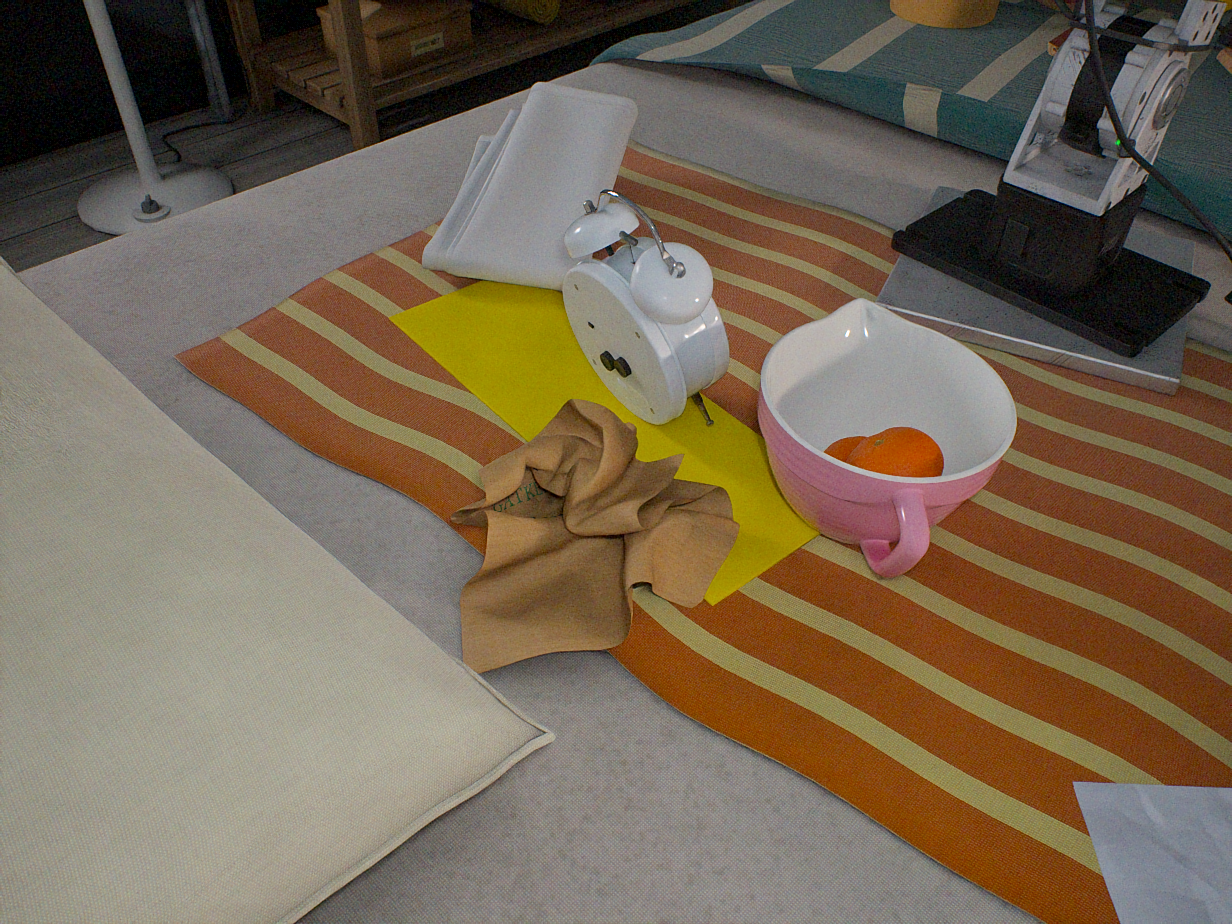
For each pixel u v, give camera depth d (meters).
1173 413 0.690
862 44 1.200
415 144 0.989
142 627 0.390
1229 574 0.581
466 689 0.421
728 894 0.439
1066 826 0.463
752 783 0.479
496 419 0.674
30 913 0.323
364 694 0.399
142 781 0.352
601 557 0.580
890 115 0.998
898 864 0.451
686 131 1.022
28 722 0.357
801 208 0.898
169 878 0.342
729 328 0.758
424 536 0.595
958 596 0.565
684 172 0.947
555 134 0.865
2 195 2.052
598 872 0.446
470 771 0.409
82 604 0.393
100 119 2.238
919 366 0.609
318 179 0.931
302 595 0.423
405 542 0.591
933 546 0.593
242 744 0.371
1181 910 0.433
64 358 0.533
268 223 0.870
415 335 0.742
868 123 1.043
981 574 0.577
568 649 0.518
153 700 0.371
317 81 2.137
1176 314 0.738
